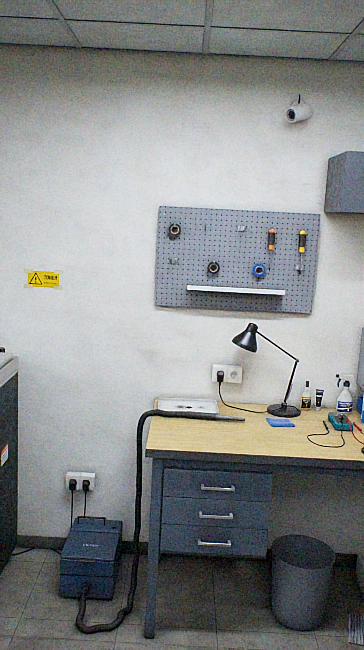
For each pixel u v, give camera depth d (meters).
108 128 2.921
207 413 2.843
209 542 2.554
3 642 2.570
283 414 2.943
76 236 3.012
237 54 2.831
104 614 2.784
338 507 3.236
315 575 2.670
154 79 2.878
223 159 2.936
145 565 3.192
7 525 2.993
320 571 2.672
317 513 3.244
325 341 3.082
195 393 3.141
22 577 3.033
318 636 2.710
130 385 3.140
